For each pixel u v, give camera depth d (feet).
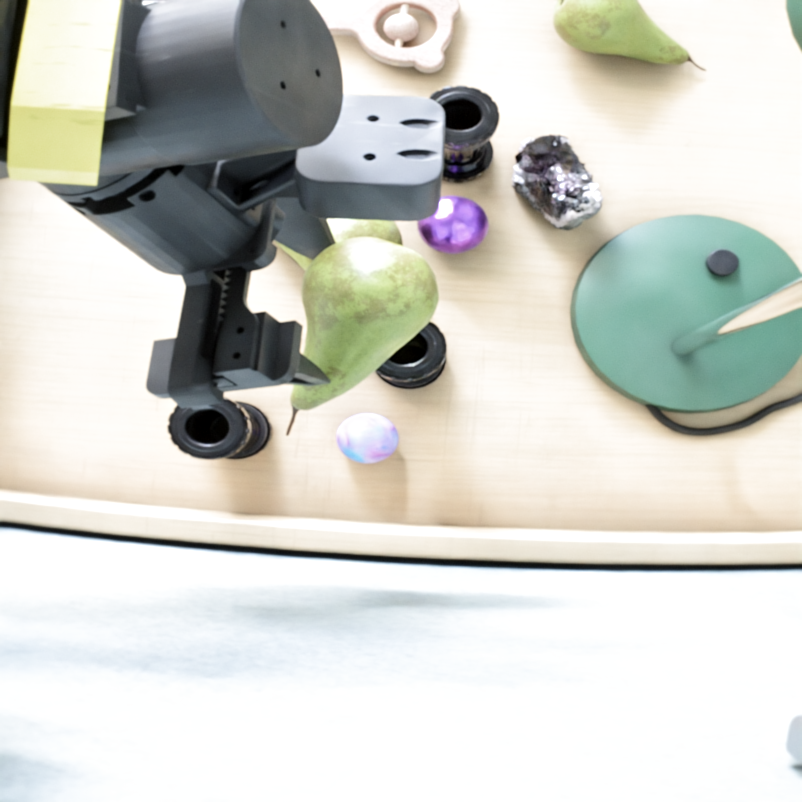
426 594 1.617
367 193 1.241
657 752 0.706
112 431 2.330
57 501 2.106
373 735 0.748
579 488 2.279
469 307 2.381
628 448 2.297
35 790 0.534
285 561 1.976
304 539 2.044
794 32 1.532
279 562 1.951
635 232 2.348
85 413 2.340
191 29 1.041
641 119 2.479
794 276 2.312
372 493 2.287
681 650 1.151
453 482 2.289
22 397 2.351
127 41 1.052
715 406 2.255
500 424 2.317
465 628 1.299
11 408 2.346
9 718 0.687
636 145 2.464
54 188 1.232
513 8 2.554
